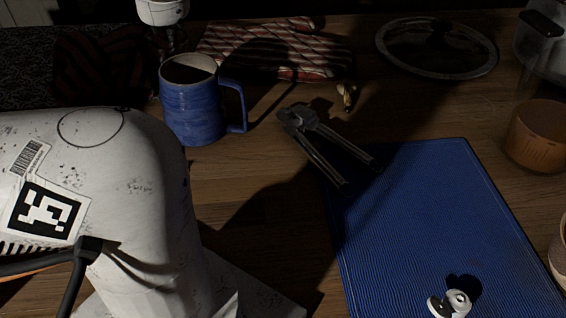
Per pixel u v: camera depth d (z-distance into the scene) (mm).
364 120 679
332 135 620
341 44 799
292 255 500
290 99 715
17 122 209
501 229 529
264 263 492
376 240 514
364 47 839
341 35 872
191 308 311
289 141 641
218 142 636
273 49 772
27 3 1941
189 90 558
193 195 562
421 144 638
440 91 739
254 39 800
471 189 576
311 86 742
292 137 627
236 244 509
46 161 198
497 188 581
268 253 502
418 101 717
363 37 867
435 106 708
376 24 908
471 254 503
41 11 1975
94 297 362
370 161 587
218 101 594
